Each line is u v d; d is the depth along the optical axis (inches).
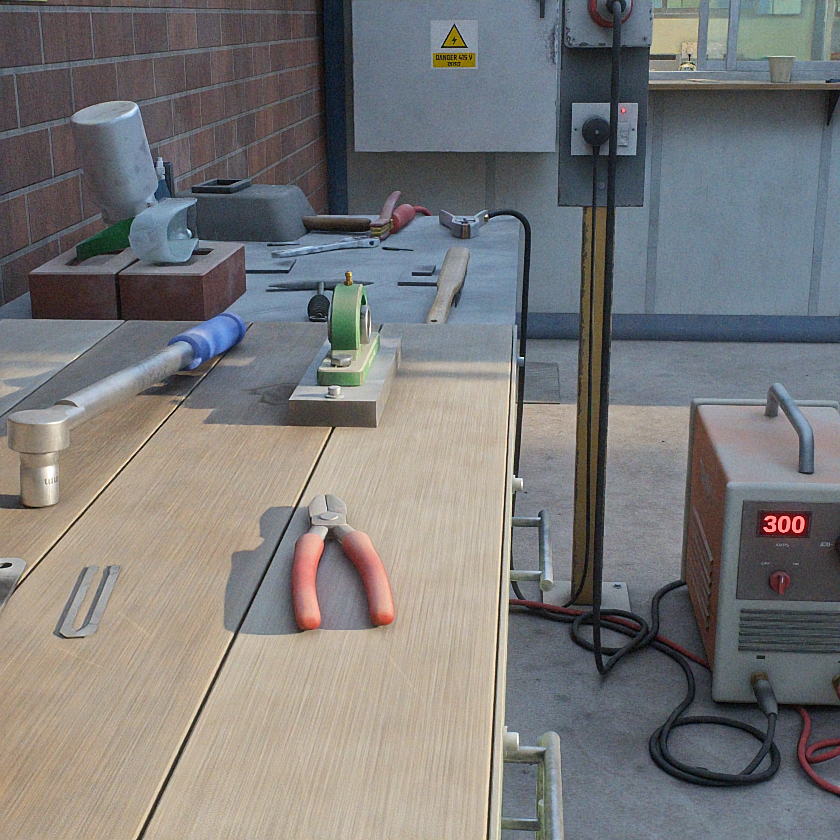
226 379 46.38
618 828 77.18
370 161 188.40
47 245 78.45
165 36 103.14
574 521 103.66
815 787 81.08
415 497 34.89
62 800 21.46
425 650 26.48
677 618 104.03
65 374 47.19
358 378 42.09
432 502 34.53
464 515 33.61
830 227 185.91
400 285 74.16
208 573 30.22
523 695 92.43
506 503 34.48
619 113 91.91
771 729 82.87
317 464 37.58
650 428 151.80
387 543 31.87
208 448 38.98
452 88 175.19
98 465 37.56
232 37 126.55
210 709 24.27
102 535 32.47
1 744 23.13
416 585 29.50
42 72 77.08
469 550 31.41
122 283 64.03
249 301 70.37
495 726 23.67
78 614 28.17
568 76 93.26
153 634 27.24
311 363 45.04
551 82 173.92
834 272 187.77
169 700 24.60
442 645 26.68
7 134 72.05
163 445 39.28
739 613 87.57
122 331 53.60
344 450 38.71
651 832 76.77
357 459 37.92
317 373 42.32
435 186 188.72
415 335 52.56
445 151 177.77
